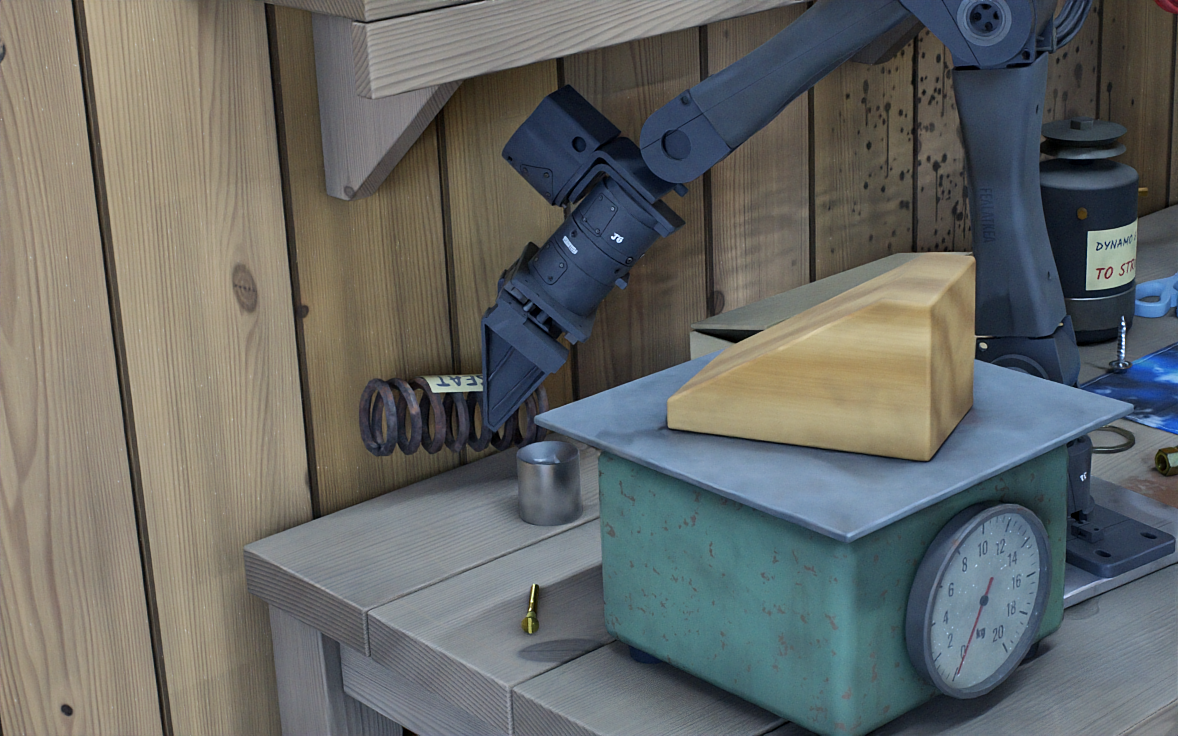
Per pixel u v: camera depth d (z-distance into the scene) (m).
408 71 1.388
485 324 1.623
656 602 1.383
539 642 1.466
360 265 1.683
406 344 1.732
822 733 1.295
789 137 1.974
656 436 1.347
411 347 1.736
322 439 1.697
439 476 1.748
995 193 1.487
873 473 1.276
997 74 1.459
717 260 1.948
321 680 1.630
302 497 1.696
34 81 1.464
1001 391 1.392
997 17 1.443
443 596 1.540
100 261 1.529
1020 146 1.472
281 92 1.599
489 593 1.541
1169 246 2.237
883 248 2.099
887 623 1.282
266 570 1.619
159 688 1.655
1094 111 2.280
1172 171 2.404
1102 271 1.939
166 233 1.559
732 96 1.543
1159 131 2.371
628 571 1.397
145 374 1.574
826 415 1.304
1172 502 1.632
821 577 1.259
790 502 1.242
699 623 1.356
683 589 1.359
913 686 1.314
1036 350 1.515
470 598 1.535
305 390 1.678
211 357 1.609
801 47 1.509
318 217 1.646
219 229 1.588
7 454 1.515
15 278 1.488
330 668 1.629
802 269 2.027
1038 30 1.457
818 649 1.277
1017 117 1.464
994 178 1.484
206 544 1.645
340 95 1.594
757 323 1.699
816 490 1.257
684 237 1.915
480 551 1.609
